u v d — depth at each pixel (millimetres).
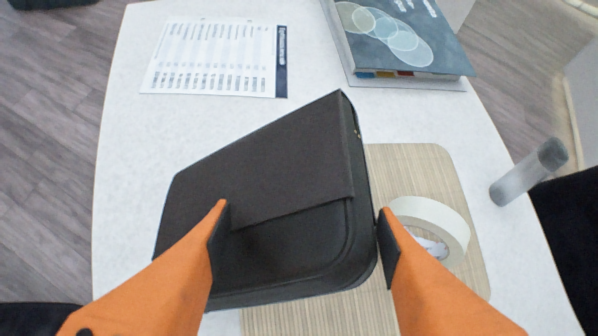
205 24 488
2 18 1436
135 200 334
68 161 1101
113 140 364
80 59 1361
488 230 386
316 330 297
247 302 131
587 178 550
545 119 1723
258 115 415
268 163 151
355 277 112
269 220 131
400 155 417
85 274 920
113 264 296
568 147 1646
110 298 71
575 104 1714
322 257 110
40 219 969
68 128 1169
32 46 1364
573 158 1606
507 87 1785
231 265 130
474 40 1980
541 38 2341
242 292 125
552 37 2431
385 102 464
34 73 1279
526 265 369
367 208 124
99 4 1592
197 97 415
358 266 111
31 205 985
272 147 157
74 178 1073
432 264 94
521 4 2651
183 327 78
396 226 117
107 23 1513
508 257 371
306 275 110
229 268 130
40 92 1231
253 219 136
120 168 349
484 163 441
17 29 1410
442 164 421
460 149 445
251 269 124
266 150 158
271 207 134
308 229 119
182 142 379
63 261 921
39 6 1500
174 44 456
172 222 174
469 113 488
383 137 430
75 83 1286
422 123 456
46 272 889
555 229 610
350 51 472
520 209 412
